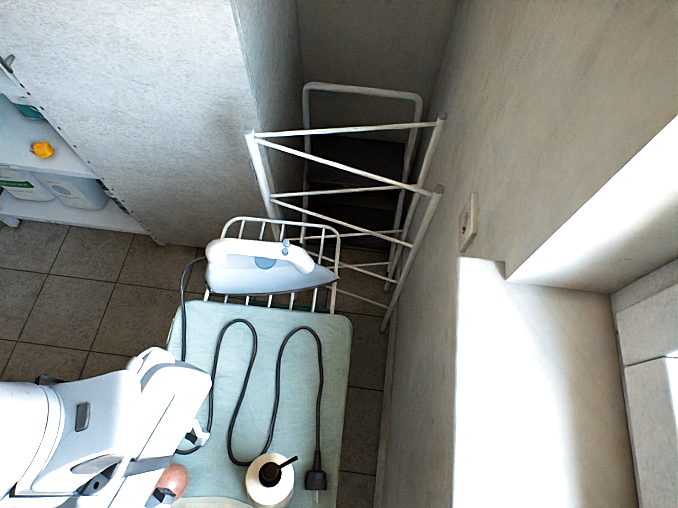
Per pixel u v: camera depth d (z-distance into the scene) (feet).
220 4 2.398
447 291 2.716
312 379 2.481
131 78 3.013
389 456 4.509
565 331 1.595
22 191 5.622
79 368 5.284
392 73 4.620
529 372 1.529
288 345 2.562
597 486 1.380
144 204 4.766
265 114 3.408
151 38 2.674
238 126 3.337
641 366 1.320
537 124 1.559
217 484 2.247
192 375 1.335
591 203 1.137
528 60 1.746
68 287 5.727
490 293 1.654
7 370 5.260
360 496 4.749
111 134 3.649
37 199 5.797
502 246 1.771
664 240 1.259
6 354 5.341
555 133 1.393
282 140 4.160
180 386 1.306
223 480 2.255
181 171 4.042
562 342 1.577
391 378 5.128
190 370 1.330
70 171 4.470
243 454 2.309
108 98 3.236
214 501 2.209
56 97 3.303
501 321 1.608
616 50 1.088
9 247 5.961
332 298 2.756
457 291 1.665
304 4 4.021
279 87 3.761
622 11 1.084
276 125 3.831
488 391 1.499
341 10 4.028
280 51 3.632
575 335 1.589
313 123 5.508
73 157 4.539
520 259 1.555
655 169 0.985
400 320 5.111
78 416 0.988
